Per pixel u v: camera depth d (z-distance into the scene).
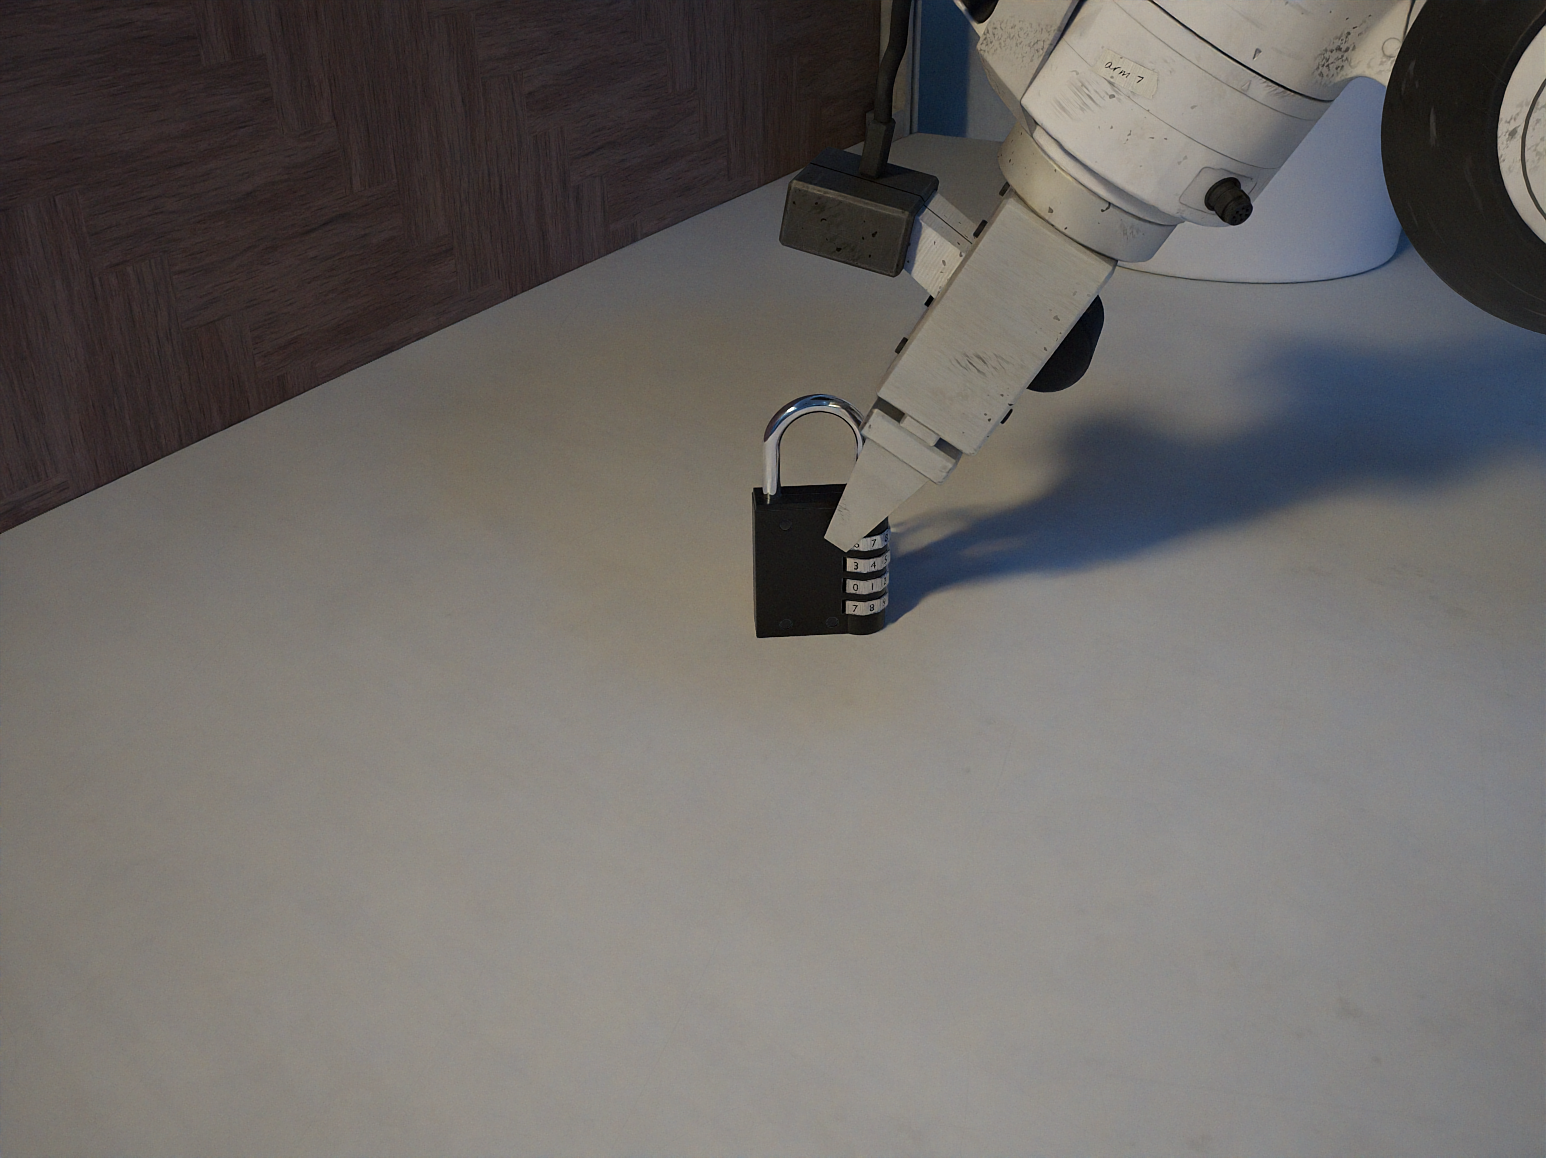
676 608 0.576
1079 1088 0.360
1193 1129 0.348
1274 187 0.907
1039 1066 0.367
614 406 0.764
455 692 0.524
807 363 0.818
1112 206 0.419
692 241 1.042
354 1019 0.383
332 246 0.782
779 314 0.895
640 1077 0.365
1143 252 0.435
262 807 0.465
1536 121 0.279
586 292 0.939
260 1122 0.353
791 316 0.891
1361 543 0.619
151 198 0.672
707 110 1.087
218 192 0.706
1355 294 0.925
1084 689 0.521
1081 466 0.692
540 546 0.624
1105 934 0.409
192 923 0.416
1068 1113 0.353
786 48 1.170
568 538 0.630
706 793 0.470
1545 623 0.558
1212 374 0.799
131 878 0.434
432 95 0.823
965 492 0.667
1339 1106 0.353
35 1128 0.350
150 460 0.708
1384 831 0.448
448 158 0.848
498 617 0.571
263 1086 0.363
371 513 0.654
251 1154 0.344
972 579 0.594
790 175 1.219
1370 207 0.932
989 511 0.650
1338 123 0.888
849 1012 0.385
